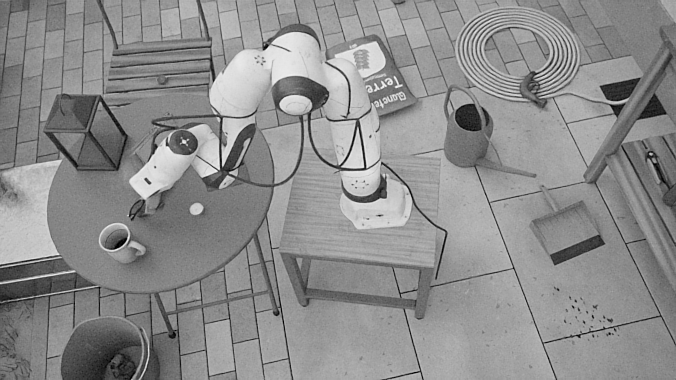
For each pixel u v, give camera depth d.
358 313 2.199
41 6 3.125
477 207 2.393
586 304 2.169
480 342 2.121
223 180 1.475
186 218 1.631
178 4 3.082
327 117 1.380
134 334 2.069
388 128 2.611
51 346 2.197
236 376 2.112
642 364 2.053
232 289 2.272
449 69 2.761
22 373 2.149
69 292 2.296
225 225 1.614
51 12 3.097
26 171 2.176
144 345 1.912
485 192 2.431
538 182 2.435
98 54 2.929
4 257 2.004
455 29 2.884
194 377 2.113
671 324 2.117
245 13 3.017
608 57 2.747
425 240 1.744
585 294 2.188
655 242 2.042
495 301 2.193
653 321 2.125
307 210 1.815
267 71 1.248
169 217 1.635
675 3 2.387
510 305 2.182
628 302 2.165
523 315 2.161
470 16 2.923
